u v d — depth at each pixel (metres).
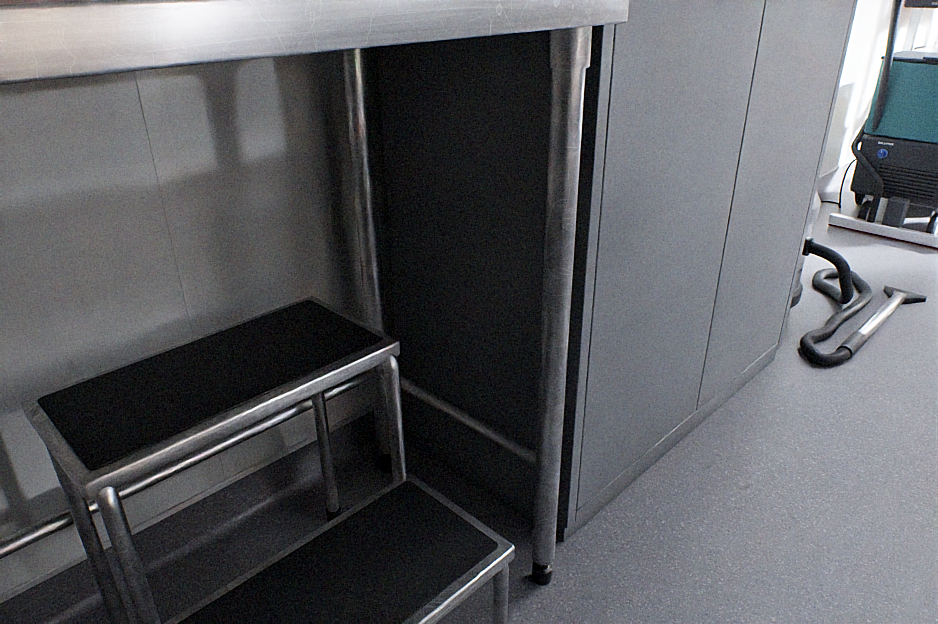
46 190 0.873
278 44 0.471
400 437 0.990
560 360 0.928
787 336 1.883
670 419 1.367
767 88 1.199
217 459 1.195
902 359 1.765
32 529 0.908
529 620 1.068
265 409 0.813
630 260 1.044
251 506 1.279
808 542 1.205
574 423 1.085
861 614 1.068
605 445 1.189
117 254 0.962
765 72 1.173
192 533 1.202
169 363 0.888
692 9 0.944
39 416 0.788
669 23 0.914
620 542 1.212
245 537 1.232
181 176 0.992
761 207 1.354
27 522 0.991
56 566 1.042
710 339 1.383
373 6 0.515
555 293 0.880
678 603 1.093
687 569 1.155
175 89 0.947
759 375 1.704
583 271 0.966
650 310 1.147
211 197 1.035
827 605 1.084
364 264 1.176
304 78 1.082
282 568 0.873
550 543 1.084
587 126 0.880
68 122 0.866
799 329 1.919
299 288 1.204
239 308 1.131
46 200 0.877
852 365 1.742
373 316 1.220
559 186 0.816
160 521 1.148
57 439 0.748
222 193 1.046
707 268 1.260
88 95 0.873
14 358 0.909
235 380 0.849
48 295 0.914
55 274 0.912
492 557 0.890
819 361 1.728
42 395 0.828
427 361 1.321
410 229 1.220
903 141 2.459
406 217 1.217
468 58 0.987
